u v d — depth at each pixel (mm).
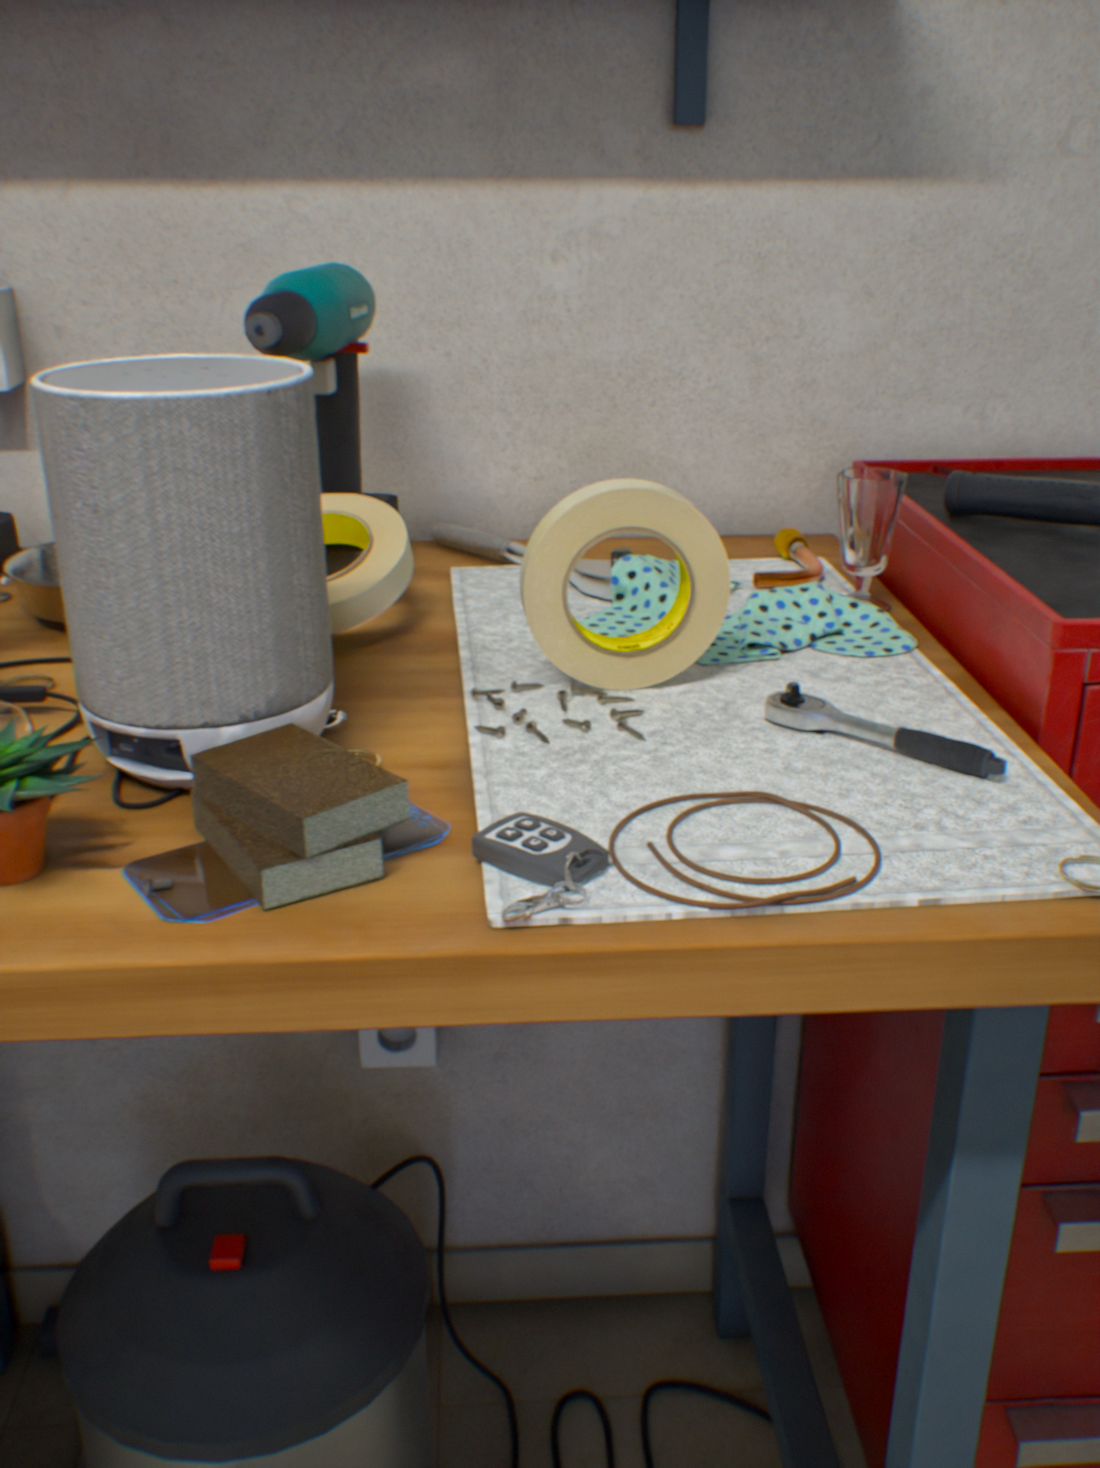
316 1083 1461
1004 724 832
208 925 616
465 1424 1430
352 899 638
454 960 597
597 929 613
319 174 1113
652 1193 1547
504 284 1155
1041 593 877
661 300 1168
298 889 632
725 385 1199
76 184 1105
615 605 1030
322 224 1128
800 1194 1484
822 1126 1377
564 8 1077
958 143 1134
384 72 1087
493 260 1147
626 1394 1464
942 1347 788
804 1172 1462
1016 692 850
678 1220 1565
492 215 1133
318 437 1068
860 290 1175
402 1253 1182
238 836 648
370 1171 1511
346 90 1090
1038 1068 714
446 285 1153
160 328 1152
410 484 1217
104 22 1062
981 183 1147
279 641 713
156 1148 1481
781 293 1172
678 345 1184
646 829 694
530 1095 1484
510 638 969
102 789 748
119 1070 1439
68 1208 1506
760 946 604
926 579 1016
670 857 667
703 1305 1577
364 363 1174
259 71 1081
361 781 654
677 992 611
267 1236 1123
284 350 929
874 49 1102
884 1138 1161
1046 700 808
